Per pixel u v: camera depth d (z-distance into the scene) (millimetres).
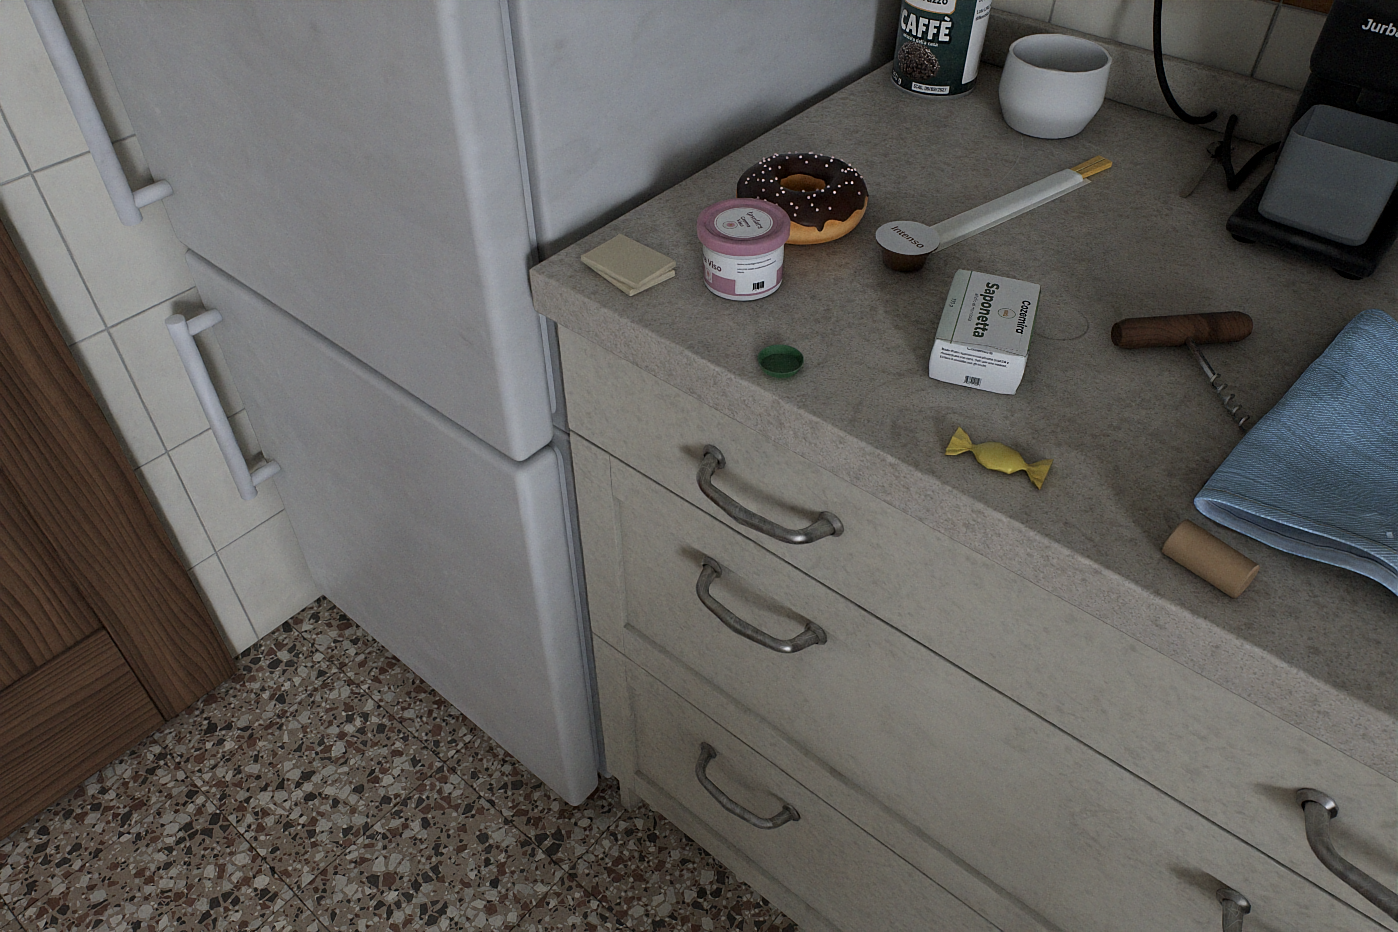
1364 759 525
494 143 736
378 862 1374
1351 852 592
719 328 733
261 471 1404
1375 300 760
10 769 1339
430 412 1010
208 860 1375
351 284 959
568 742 1273
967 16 951
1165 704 626
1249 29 910
